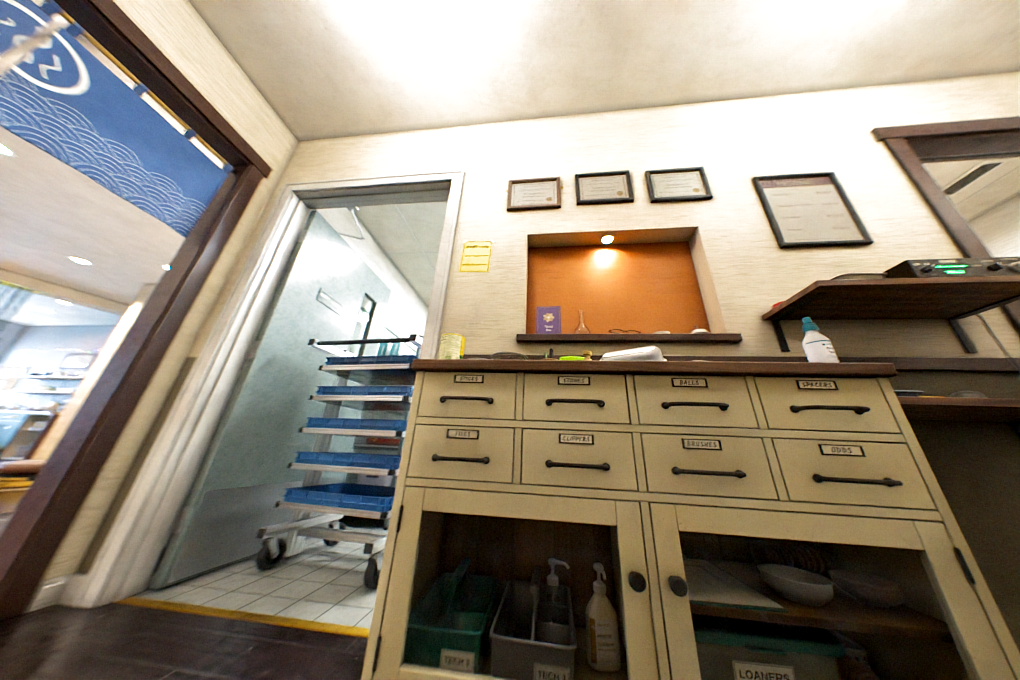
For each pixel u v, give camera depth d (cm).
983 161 189.4
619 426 67.9
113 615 95.0
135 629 88.7
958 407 74.1
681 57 148.3
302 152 193.5
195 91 138.9
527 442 68.8
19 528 96.5
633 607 54.9
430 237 282.9
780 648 55.1
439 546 91.2
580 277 140.9
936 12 129.8
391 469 138.0
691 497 60.7
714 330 119.9
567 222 142.7
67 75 106.4
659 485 62.2
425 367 78.2
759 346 108.1
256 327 153.7
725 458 62.8
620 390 71.1
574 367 73.3
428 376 78.5
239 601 107.0
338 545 172.2
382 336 302.7
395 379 183.0
